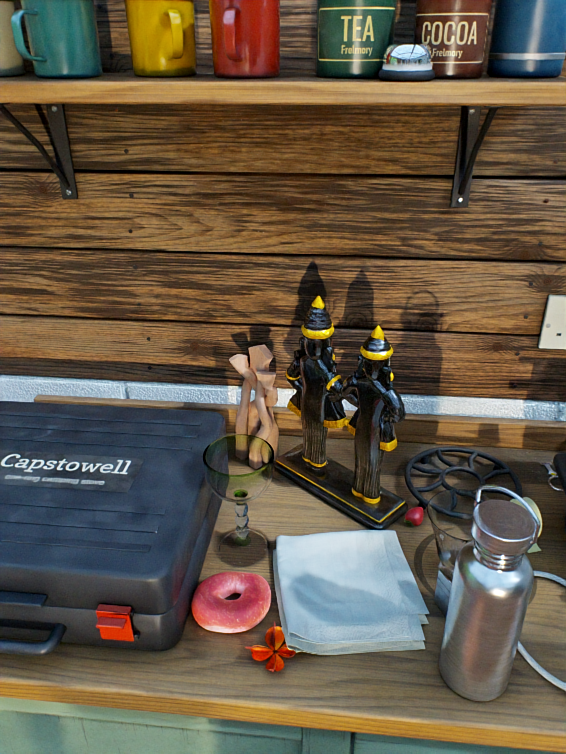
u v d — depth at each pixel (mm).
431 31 663
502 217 883
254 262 954
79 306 1023
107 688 664
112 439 863
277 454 1013
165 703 661
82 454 833
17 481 782
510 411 1033
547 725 625
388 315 973
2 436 868
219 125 863
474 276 929
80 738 766
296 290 969
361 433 851
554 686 663
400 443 1057
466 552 604
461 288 940
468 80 666
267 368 941
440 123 832
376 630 718
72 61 709
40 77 724
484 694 639
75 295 1014
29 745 786
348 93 653
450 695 654
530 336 968
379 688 662
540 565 813
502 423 1021
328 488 923
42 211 950
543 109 811
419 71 643
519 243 898
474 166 854
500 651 608
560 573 801
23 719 759
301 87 655
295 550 820
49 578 659
